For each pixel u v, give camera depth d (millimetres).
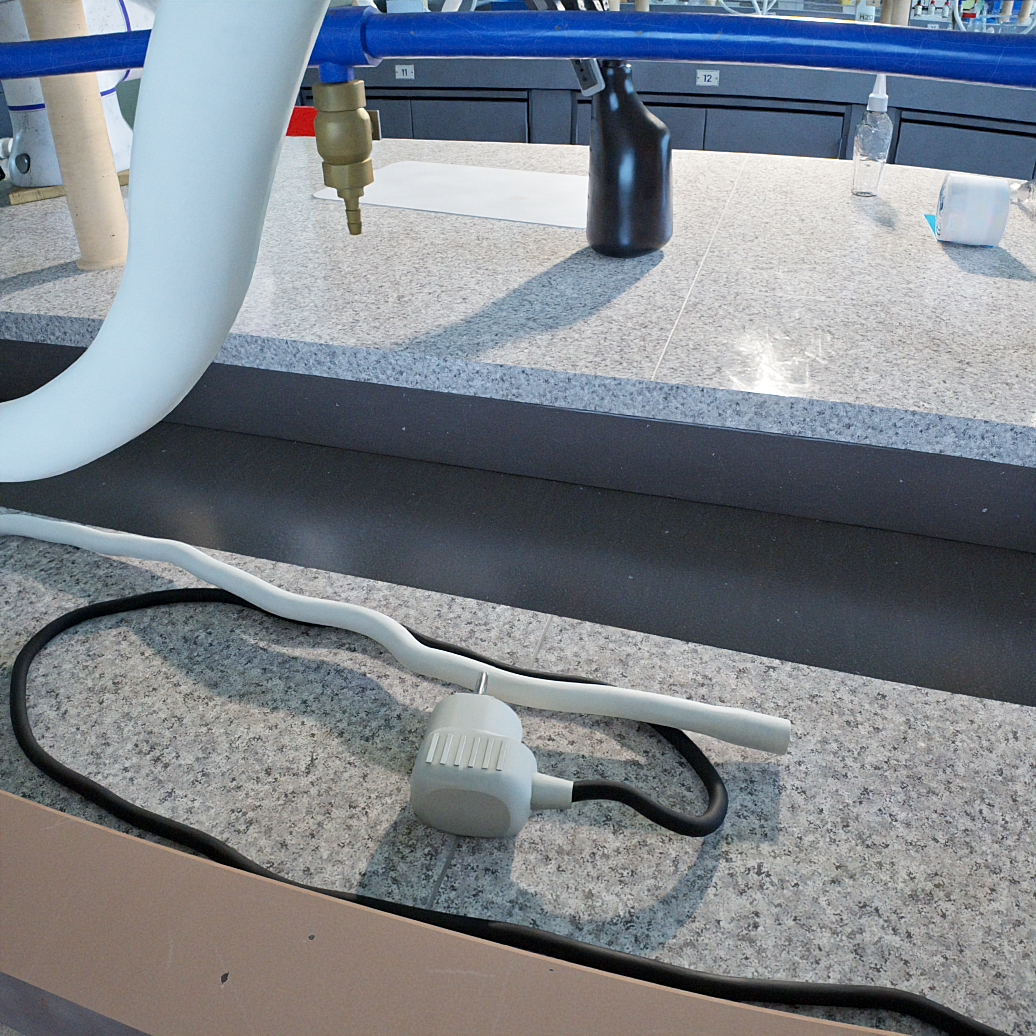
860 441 591
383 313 740
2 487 707
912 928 270
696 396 611
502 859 299
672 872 293
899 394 587
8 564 449
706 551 608
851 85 2141
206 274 76
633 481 668
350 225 469
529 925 278
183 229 70
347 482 698
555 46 381
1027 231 922
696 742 339
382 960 187
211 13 56
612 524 639
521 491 680
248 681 374
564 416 654
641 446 648
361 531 639
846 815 309
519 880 292
